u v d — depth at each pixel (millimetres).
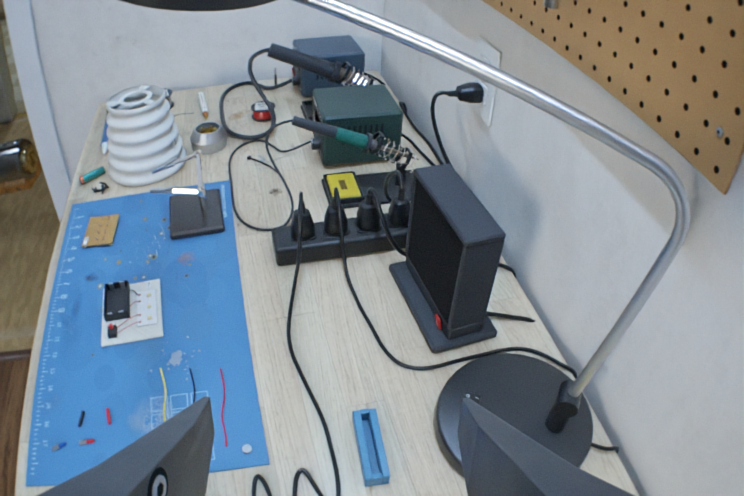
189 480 100
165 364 600
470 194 597
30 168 1909
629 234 507
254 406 566
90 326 634
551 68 593
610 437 566
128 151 832
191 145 964
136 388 571
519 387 569
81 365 587
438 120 969
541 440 519
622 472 509
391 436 549
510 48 675
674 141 396
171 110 1071
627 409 533
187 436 100
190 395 571
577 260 607
